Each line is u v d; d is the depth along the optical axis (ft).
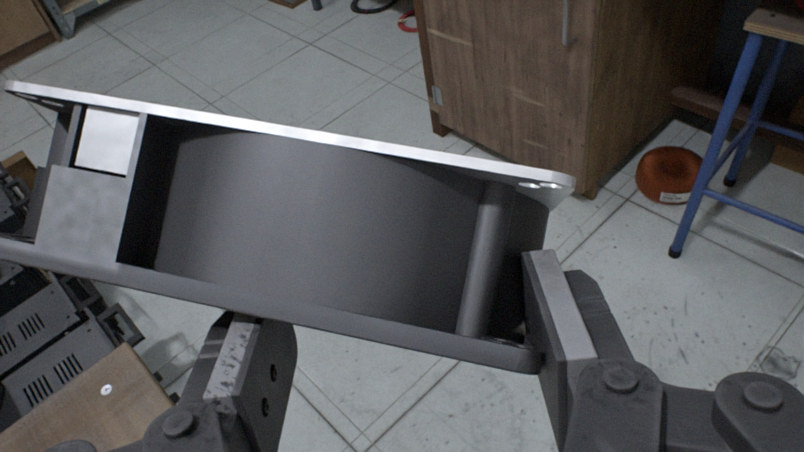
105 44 9.467
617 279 5.029
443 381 4.667
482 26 5.062
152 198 0.426
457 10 5.171
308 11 9.081
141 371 1.789
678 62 5.498
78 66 9.123
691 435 0.290
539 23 4.579
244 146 0.394
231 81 8.100
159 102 8.045
